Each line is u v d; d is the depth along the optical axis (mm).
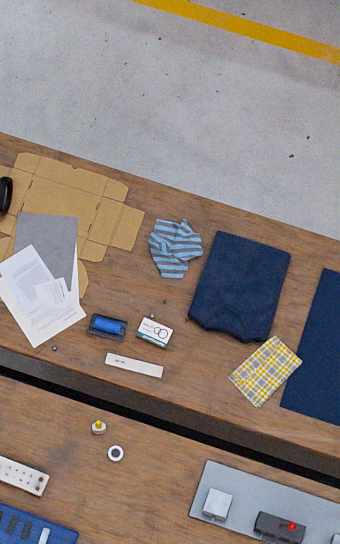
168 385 5150
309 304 5242
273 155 6378
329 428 5110
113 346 5189
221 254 5233
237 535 4998
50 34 6538
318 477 5753
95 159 6364
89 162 5394
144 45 6527
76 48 6519
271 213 6299
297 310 5235
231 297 5185
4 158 5395
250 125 6418
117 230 5314
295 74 6493
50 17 6562
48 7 6577
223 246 5240
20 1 6584
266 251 5234
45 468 5059
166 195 5359
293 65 6505
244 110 6439
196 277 5268
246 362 5173
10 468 5015
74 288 5247
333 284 5261
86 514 5014
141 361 5162
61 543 4980
